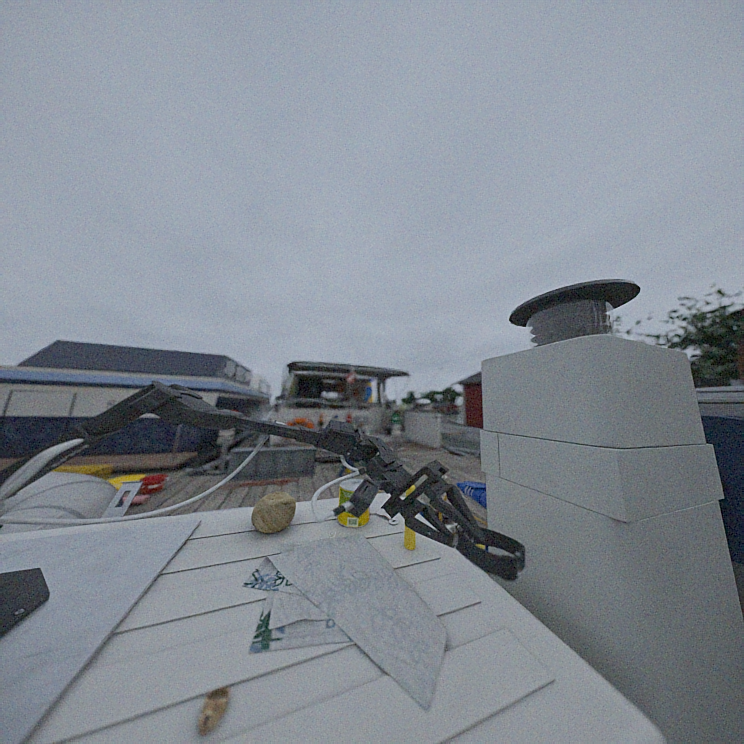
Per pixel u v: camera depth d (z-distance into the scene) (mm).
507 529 394
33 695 177
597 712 184
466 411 7748
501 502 410
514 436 399
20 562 317
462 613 269
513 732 171
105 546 356
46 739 159
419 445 3700
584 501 297
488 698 189
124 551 346
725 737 259
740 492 471
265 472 1866
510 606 280
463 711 180
